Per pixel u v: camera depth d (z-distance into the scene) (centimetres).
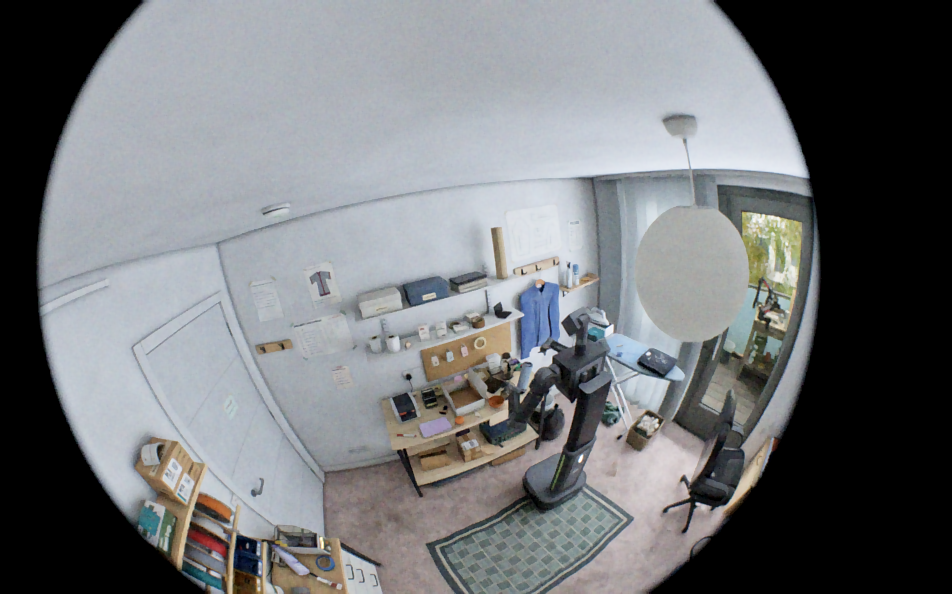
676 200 124.1
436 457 174.5
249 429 112.5
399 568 84.5
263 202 68.3
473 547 100.0
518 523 113.5
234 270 145.4
